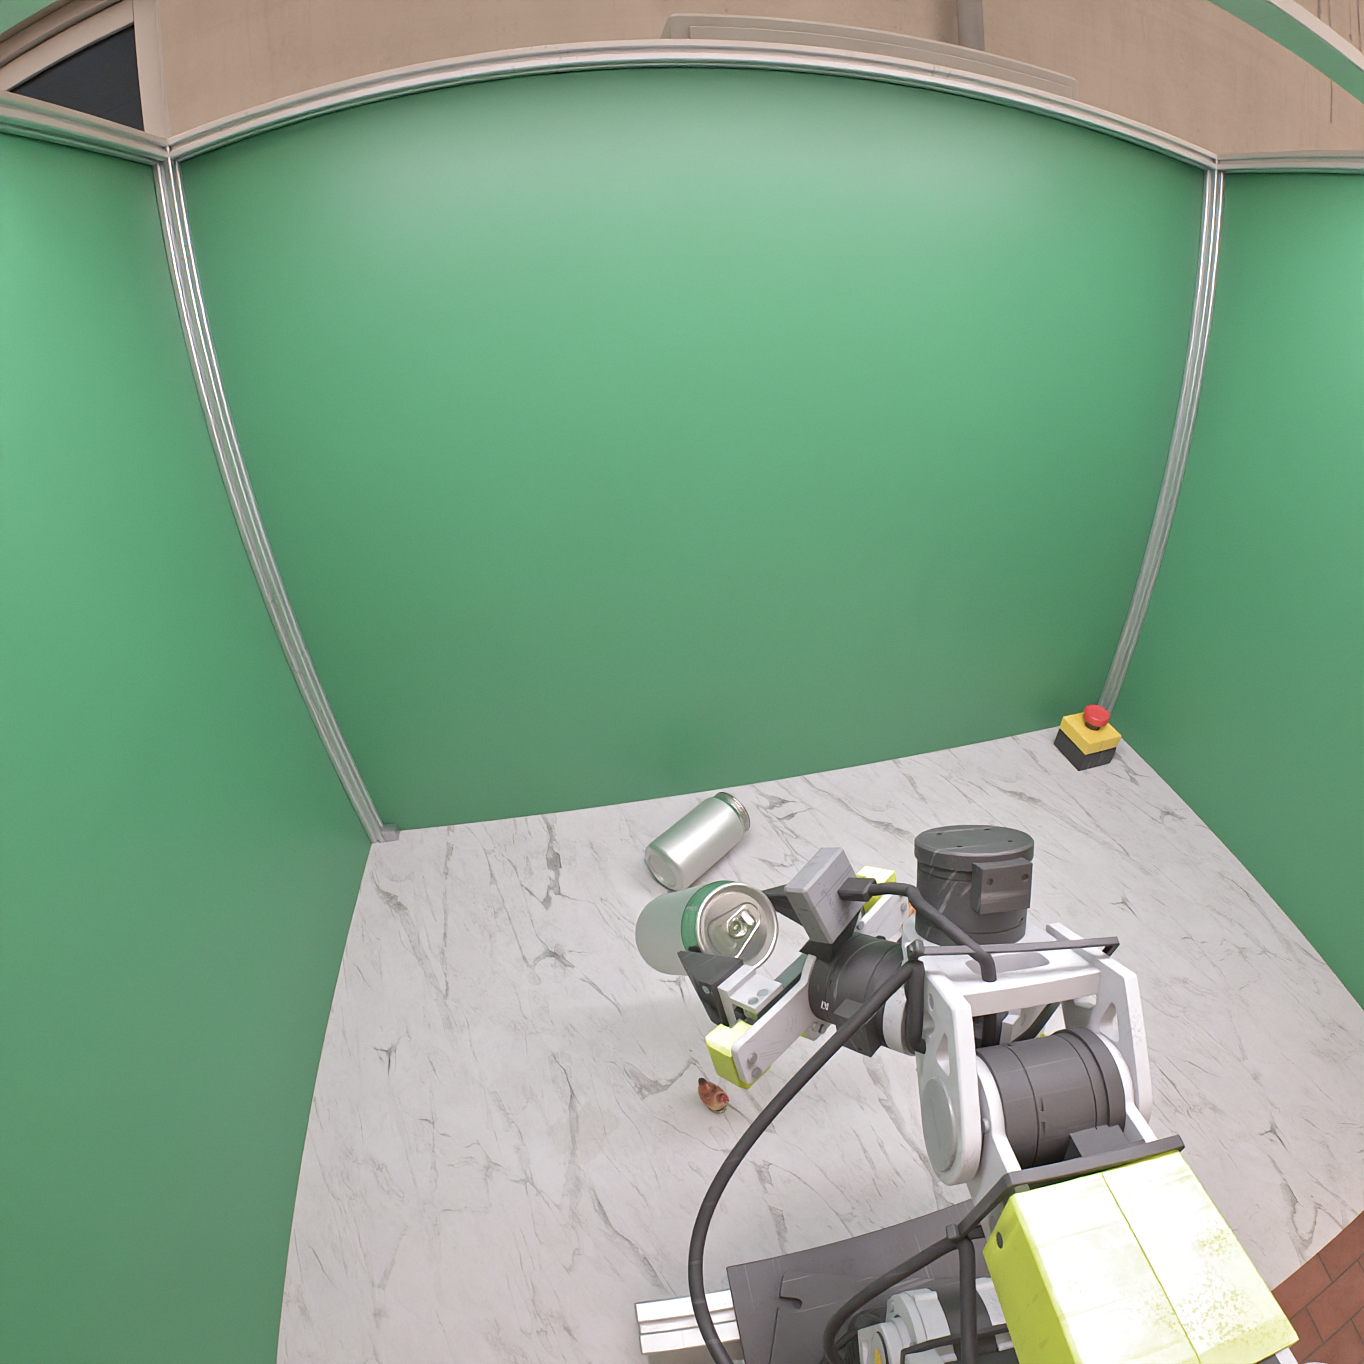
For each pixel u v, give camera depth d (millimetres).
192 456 453
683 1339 300
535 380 531
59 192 242
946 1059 199
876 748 844
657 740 779
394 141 390
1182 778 720
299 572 590
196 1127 321
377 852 771
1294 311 417
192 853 410
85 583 321
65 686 298
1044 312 541
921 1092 211
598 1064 529
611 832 786
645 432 573
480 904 697
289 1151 420
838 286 515
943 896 251
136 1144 260
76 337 292
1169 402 609
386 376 504
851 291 519
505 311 492
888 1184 410
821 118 424
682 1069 521
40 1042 218
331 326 469
